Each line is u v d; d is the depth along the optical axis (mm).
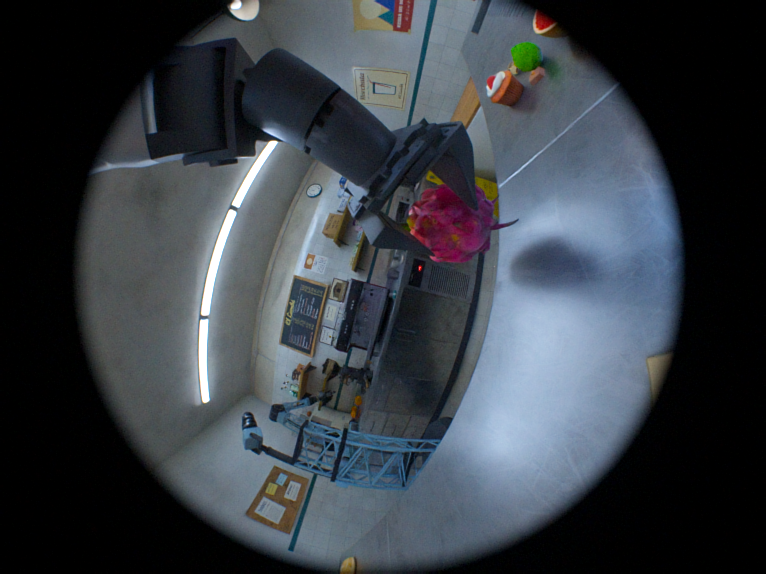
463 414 159
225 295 1185
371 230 119
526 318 129
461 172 90
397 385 1137
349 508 498
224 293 1168
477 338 1126
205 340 901
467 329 1254
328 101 59
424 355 1175
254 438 475
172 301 606
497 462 69
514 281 163
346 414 1513
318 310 1752
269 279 1809
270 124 56
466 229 128
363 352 1719
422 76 732
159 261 482
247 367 1576
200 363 821
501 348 152
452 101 888
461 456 113
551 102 71
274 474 627
